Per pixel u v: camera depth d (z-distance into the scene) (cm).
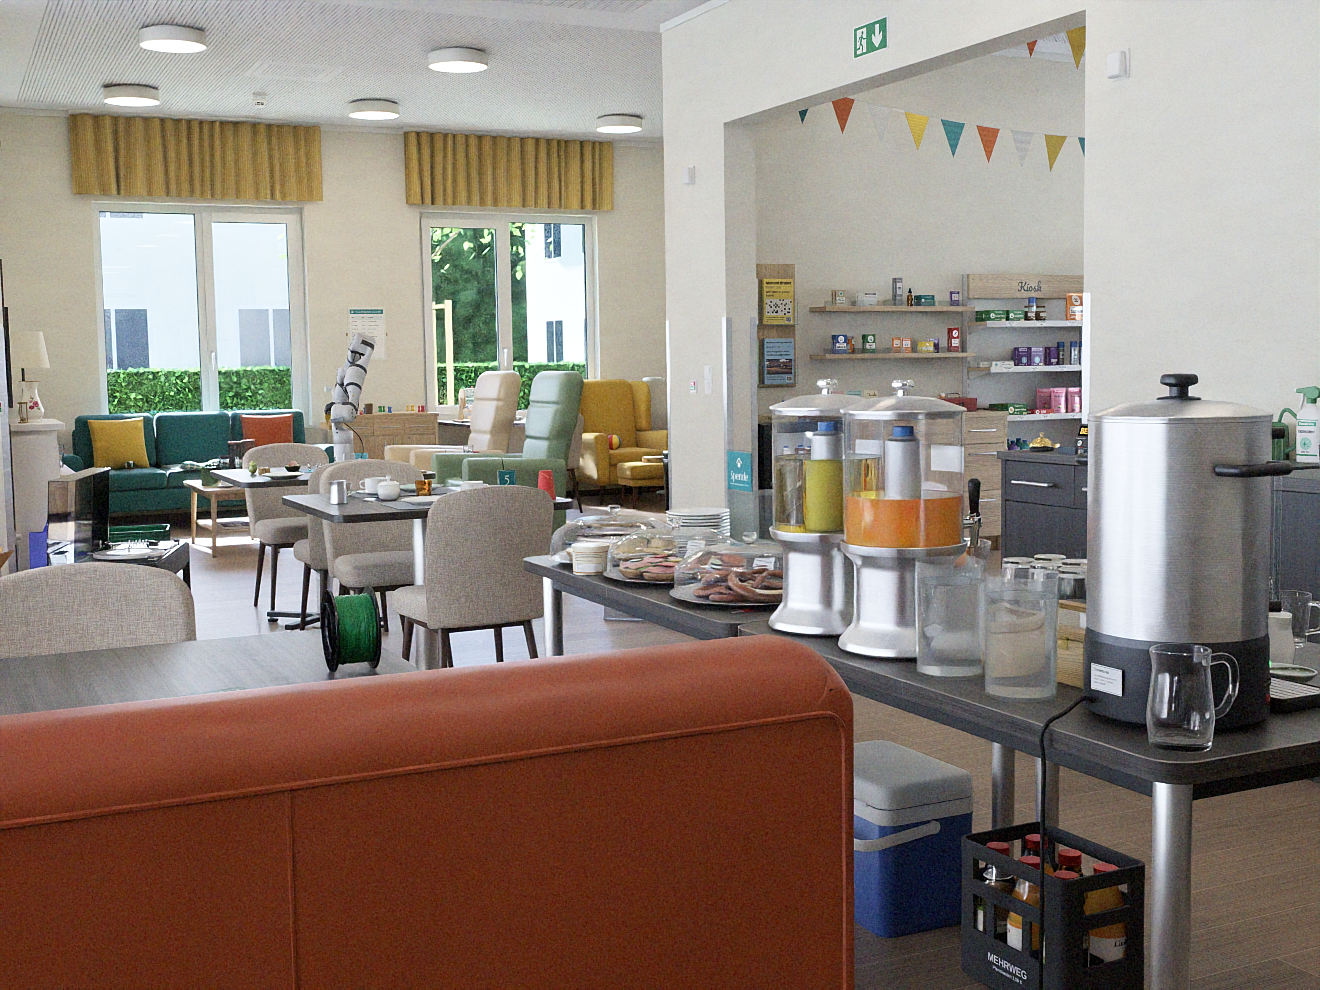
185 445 1213.4
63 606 315.4
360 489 644.5
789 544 281.5
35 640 311.7
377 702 123.6
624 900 131.9
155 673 255.6
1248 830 399.4
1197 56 538.2
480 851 125.6
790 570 283.9
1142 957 290.1
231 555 1013.0
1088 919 283.0
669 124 918.6
